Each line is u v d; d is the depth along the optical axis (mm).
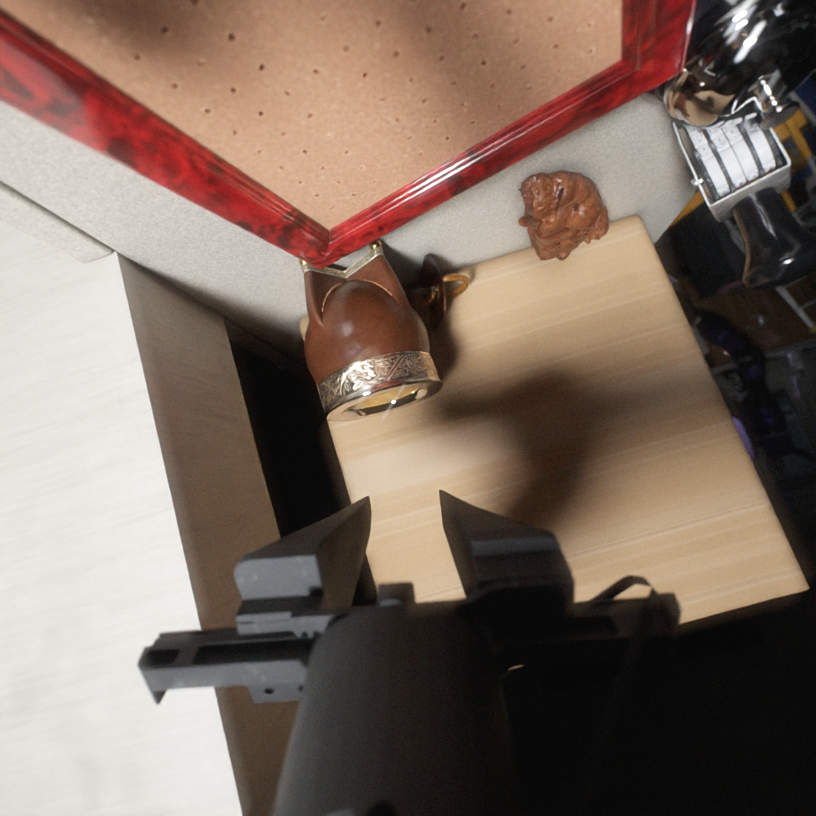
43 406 247
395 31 148
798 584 333
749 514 344
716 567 340
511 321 383
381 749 94
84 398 245
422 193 229
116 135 151
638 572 345
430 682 109
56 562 234
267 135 174
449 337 386
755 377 2401
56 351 251
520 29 160
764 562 338
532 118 202
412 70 164
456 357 382
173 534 227
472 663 120
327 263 268
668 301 372
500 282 389
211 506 261
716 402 357
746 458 349
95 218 223
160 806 210
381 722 99
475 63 169
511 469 365
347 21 141
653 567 344
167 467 235
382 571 361
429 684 108
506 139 209
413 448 374
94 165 194
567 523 355
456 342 384
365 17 141
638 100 251
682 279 3505
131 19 124
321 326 287
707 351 3415
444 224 319
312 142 183
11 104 133
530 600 142
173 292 300
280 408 3677
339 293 295
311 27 140
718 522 345
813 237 235
